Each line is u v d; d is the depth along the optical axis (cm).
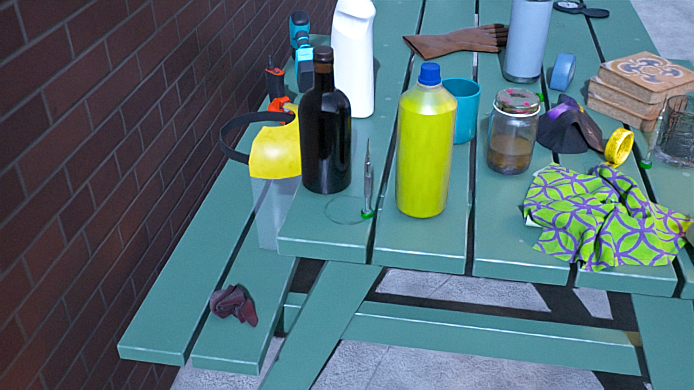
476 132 124.0
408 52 154.0
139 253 138.0
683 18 378.3
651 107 123.1
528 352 128.2
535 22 132.0
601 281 92.7
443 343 130.3
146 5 130.7
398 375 166.0
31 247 100.9
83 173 113.6
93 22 112.3
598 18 173.9
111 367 130.4
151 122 137.8
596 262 93.0
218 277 132.3
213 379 164.3
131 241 133.8
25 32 94.8
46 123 101.8
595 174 107.9
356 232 98.4
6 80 91.7
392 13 175.2
